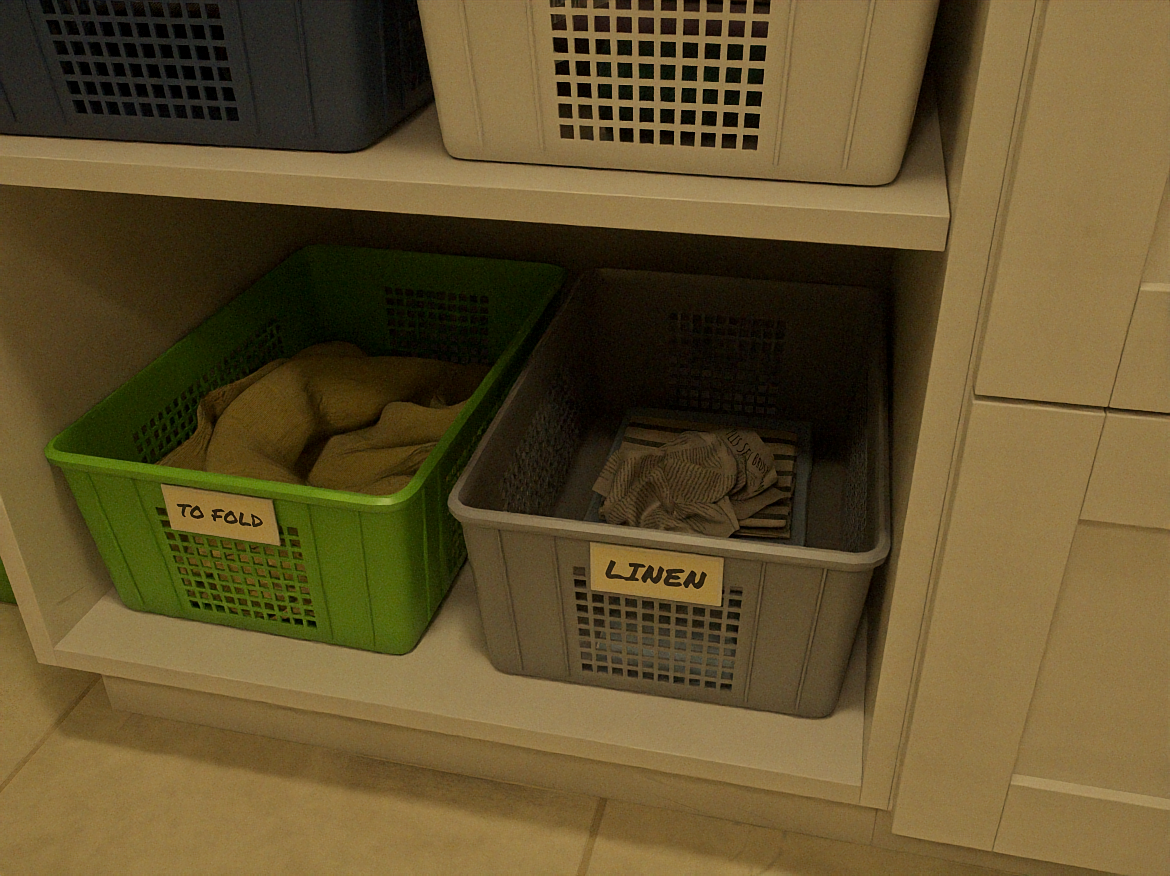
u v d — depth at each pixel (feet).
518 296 3.539
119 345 2.825
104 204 2.708
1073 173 1.540
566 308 3.191
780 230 1.794
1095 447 1.736
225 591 2.679
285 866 2.613
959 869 2.581
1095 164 1.527
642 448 3.213
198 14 2.309
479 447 2.533
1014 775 2.135
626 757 2.423
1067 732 2.059
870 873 2.575
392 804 2.767
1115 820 2.105
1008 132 1.595
